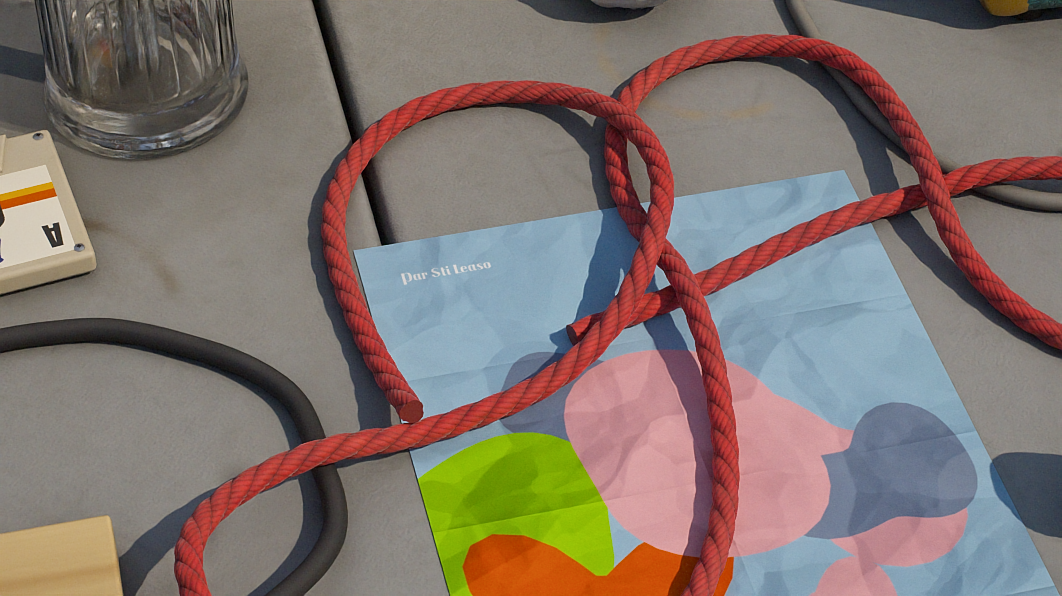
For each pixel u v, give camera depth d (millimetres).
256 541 662
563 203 762
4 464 681
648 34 823
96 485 676
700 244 749
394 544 662
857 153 781
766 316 727
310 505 672
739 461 685
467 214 758
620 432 692
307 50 814
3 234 733
